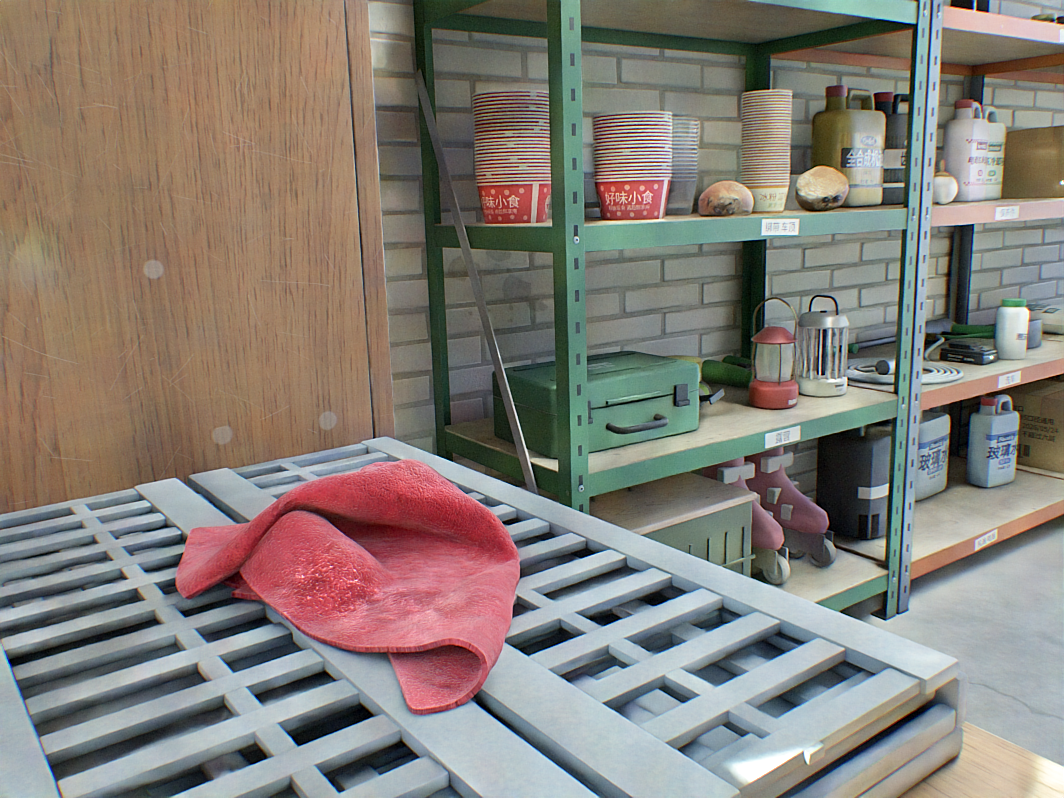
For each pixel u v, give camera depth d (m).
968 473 2.626
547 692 0.304
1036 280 3.127
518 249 1.509
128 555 0.441
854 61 2.389
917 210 1.898
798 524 2.077
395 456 0.596
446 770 0.266
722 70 2.154
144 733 0.307
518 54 1.833
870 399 1.956
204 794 0.258
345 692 0.310
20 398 0.562
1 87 0.532
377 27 1.655
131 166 0.578
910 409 1.994
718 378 2.132
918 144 1.865
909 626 2.038
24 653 0.353
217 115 0.603
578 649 0.334
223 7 0.595
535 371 1.688
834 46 2.252
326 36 0.636
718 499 1.792
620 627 0.350
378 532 0.433
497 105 1.571
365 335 0.687
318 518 0.397
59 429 0.577
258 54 0.612
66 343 0.572
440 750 0.274
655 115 1.568
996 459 2.575
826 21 1.916
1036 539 2.514
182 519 0.485
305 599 0.362
